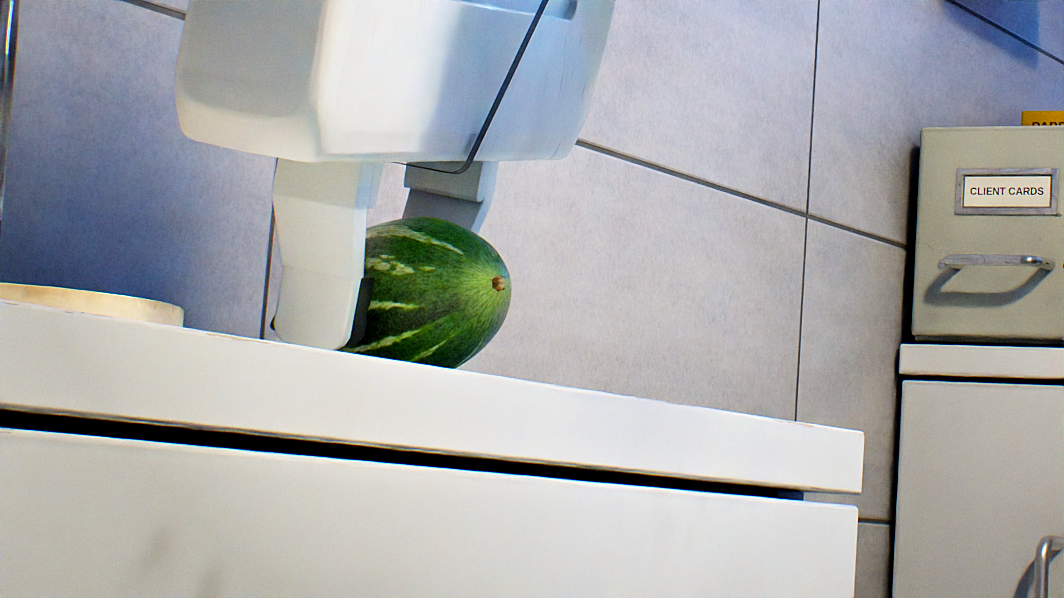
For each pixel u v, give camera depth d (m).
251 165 1.232
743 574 0.679
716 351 1.656
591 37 0.727
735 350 1.680
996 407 1.863
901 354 1.901
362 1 0.561
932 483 1.873
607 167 1.538
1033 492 1.838
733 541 0.675
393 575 0.536
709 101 1.659
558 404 0.598
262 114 0.551
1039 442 1.844
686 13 1.634
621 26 1.559
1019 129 1.895
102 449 0.458
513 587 0.578
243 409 0.494
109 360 0.460
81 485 0.452
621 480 0.761
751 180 1.709
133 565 0.464
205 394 0.484
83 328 0.454
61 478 0.448
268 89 0.551
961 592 1.847
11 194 1.086
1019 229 1.880
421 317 0.619
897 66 1.934
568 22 0.710
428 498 0.549
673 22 1.619
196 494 0.480
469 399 0.564
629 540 0.626
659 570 0.639
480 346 0.630
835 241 1.824
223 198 1.212
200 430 0.493
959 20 2.048
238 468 0.492
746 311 1.696
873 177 1.887
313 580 0.512
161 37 1.176
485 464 0.649
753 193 1.711
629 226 1.559
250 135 0.554
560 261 1.486
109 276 1.139
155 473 0.470
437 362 0.628
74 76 1.123
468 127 0.642
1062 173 1.874
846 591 0.737
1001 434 1.857
